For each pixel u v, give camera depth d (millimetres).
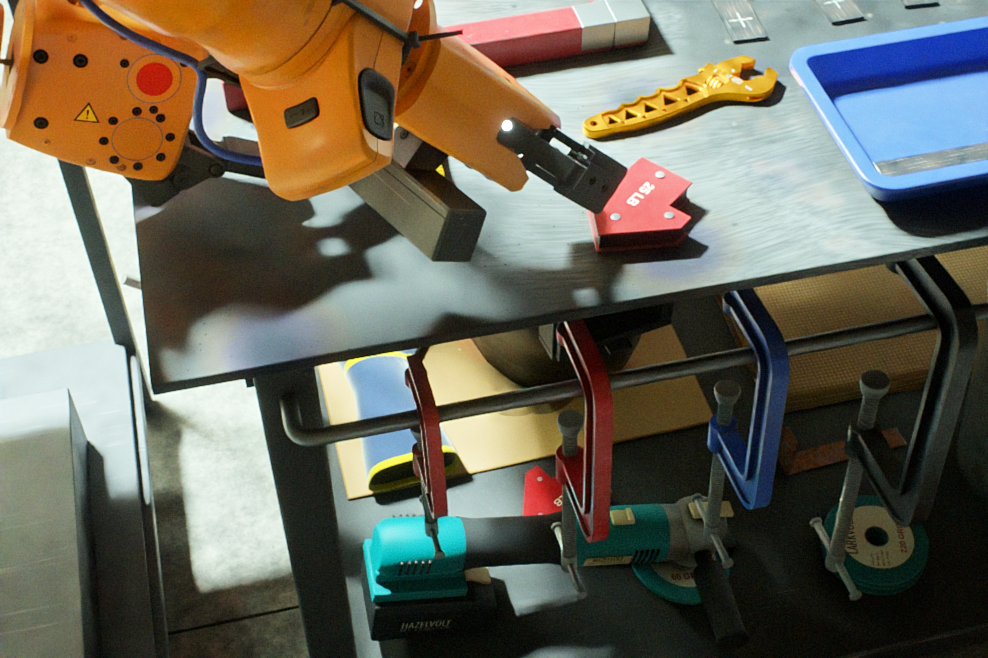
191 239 849
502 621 1442
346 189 880
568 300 817
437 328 802
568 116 928
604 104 937
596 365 879
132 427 1690
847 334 926
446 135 674
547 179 733
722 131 919
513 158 703
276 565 1733
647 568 1454
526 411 1621
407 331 800
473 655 1416
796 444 1522
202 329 801
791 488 1555
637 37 972
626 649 1421
